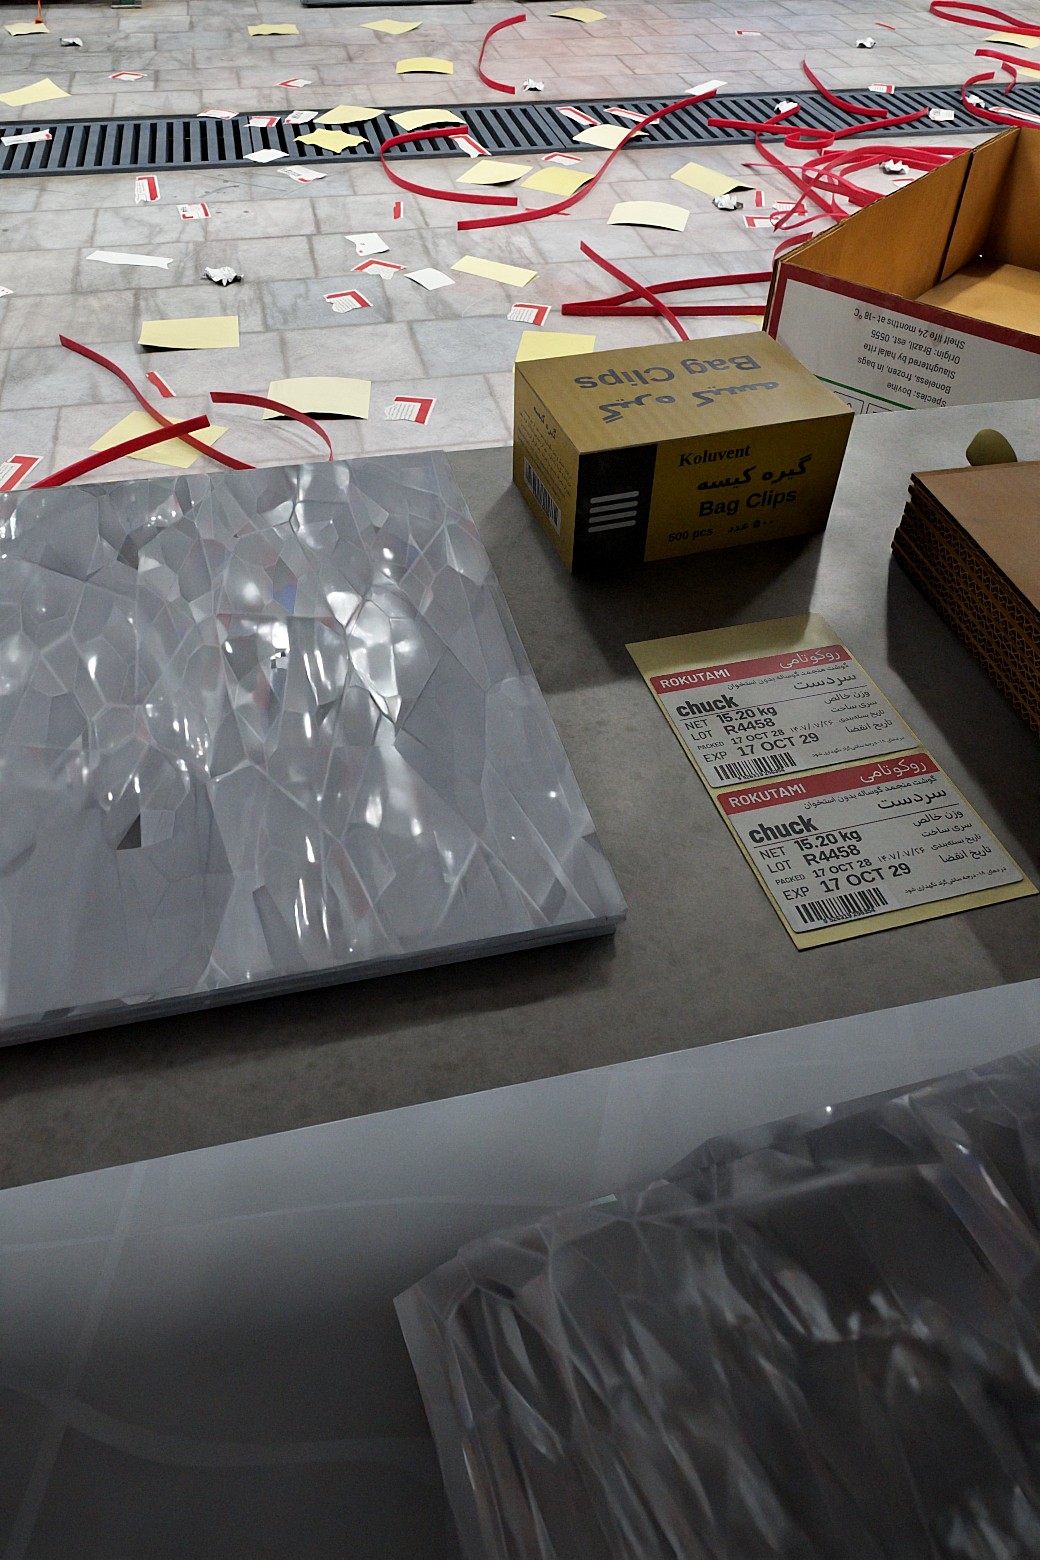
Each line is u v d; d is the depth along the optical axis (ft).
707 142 6.018
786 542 1.978
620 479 1.791
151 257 4.720
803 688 1.690
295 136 6.264
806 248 3.535
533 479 1.987
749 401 1.864
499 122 6.342
